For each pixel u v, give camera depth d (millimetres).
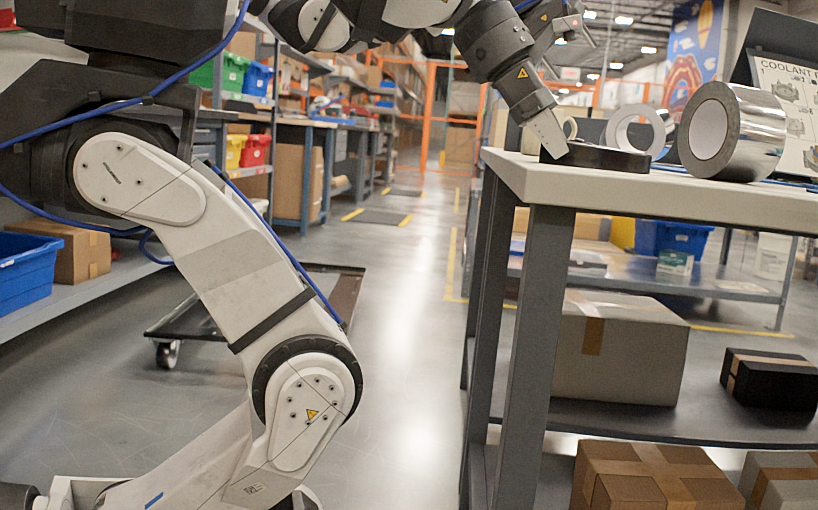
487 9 759
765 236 4877
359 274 3133
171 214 670
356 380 799
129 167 648
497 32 759
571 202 601
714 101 781
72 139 649
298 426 753
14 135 623
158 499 772
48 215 660
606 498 953
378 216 6250
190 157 750
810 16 24608
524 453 694
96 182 641
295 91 6425
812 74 1250
